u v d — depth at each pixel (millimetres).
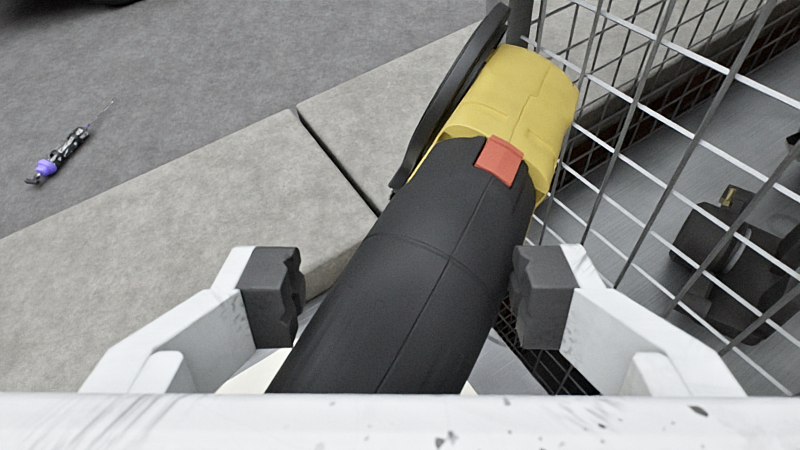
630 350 81
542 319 95
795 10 726
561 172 713
